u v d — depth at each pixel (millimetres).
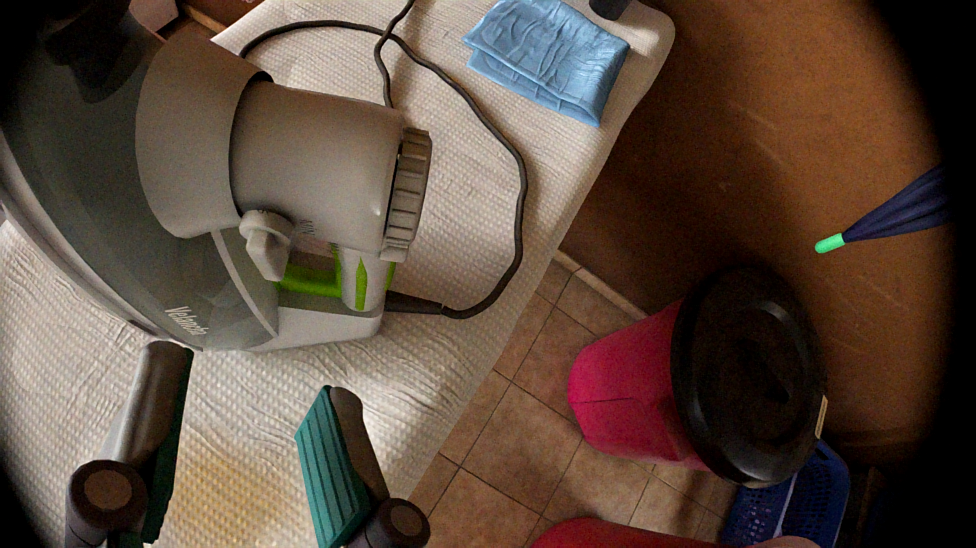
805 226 766
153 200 112
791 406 787
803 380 817
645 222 1058
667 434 764
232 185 122
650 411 799
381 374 313
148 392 79
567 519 1147
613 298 1405
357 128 126
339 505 95
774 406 776
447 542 1064
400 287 341
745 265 957
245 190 124
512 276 344
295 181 124
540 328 1339
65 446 235
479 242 369
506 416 1221
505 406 1231
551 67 459
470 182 389
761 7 517
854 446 1159
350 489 94
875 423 1046
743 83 635
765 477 694
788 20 505
